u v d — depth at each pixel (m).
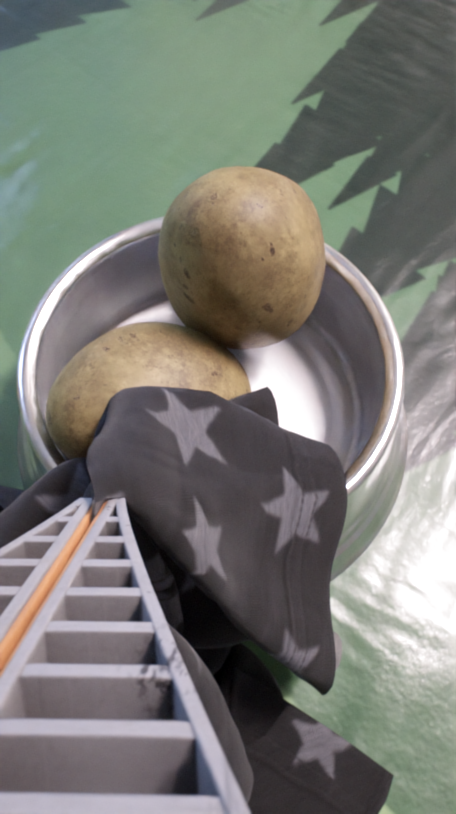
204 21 0.481
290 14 0.485
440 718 0.272
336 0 0.493
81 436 0.242
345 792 0.254
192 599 0.234
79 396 0.241
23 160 0.417
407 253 0.384
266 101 0.442
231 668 0.261
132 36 0.473
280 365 0.336
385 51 0.466
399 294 0.370
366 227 0.392
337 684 0.278
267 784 0.251
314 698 0.276
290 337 0.344
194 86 0.449
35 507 0.228
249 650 0.275
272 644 0.215
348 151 0.421
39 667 0.093
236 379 0.271
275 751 0.256
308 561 0.238
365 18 0.483
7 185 0.407
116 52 0.465
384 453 0.258
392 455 0.302
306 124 0.432
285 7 0.489
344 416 0.322
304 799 0.250
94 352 0.248
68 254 0.383
